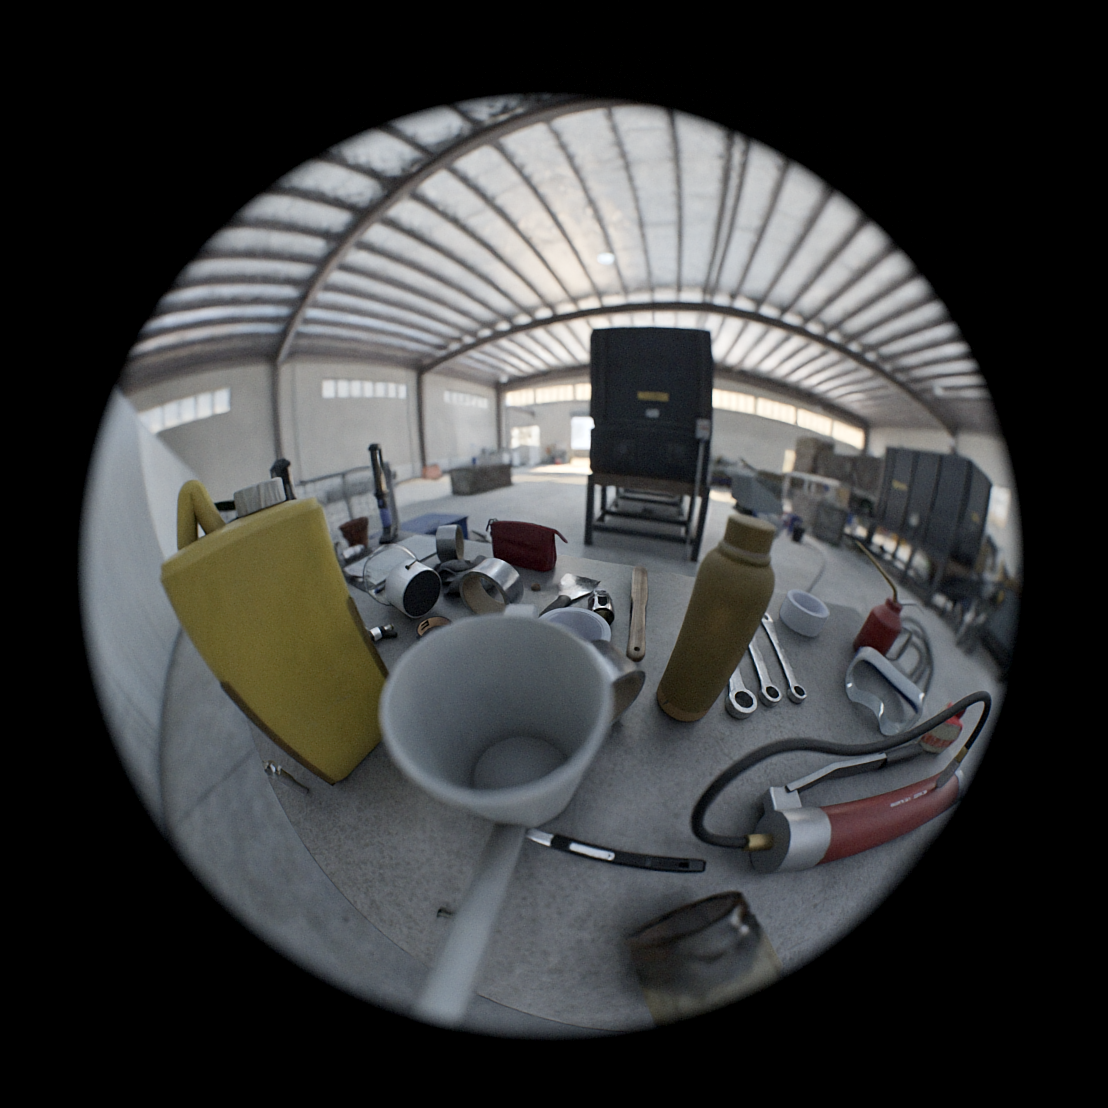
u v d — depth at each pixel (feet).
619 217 7.975
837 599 5.467
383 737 0.635
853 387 18.167
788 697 0.694
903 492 4.988
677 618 1.284
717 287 14.678
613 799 0.514
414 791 0.499
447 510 16.661
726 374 41.456
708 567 0.564
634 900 0.234
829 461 13.323
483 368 48.205
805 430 37.844
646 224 8.278
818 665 0.785
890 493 6.187
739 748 0.575
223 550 0.217
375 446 2.067
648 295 21.174
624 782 0.560
